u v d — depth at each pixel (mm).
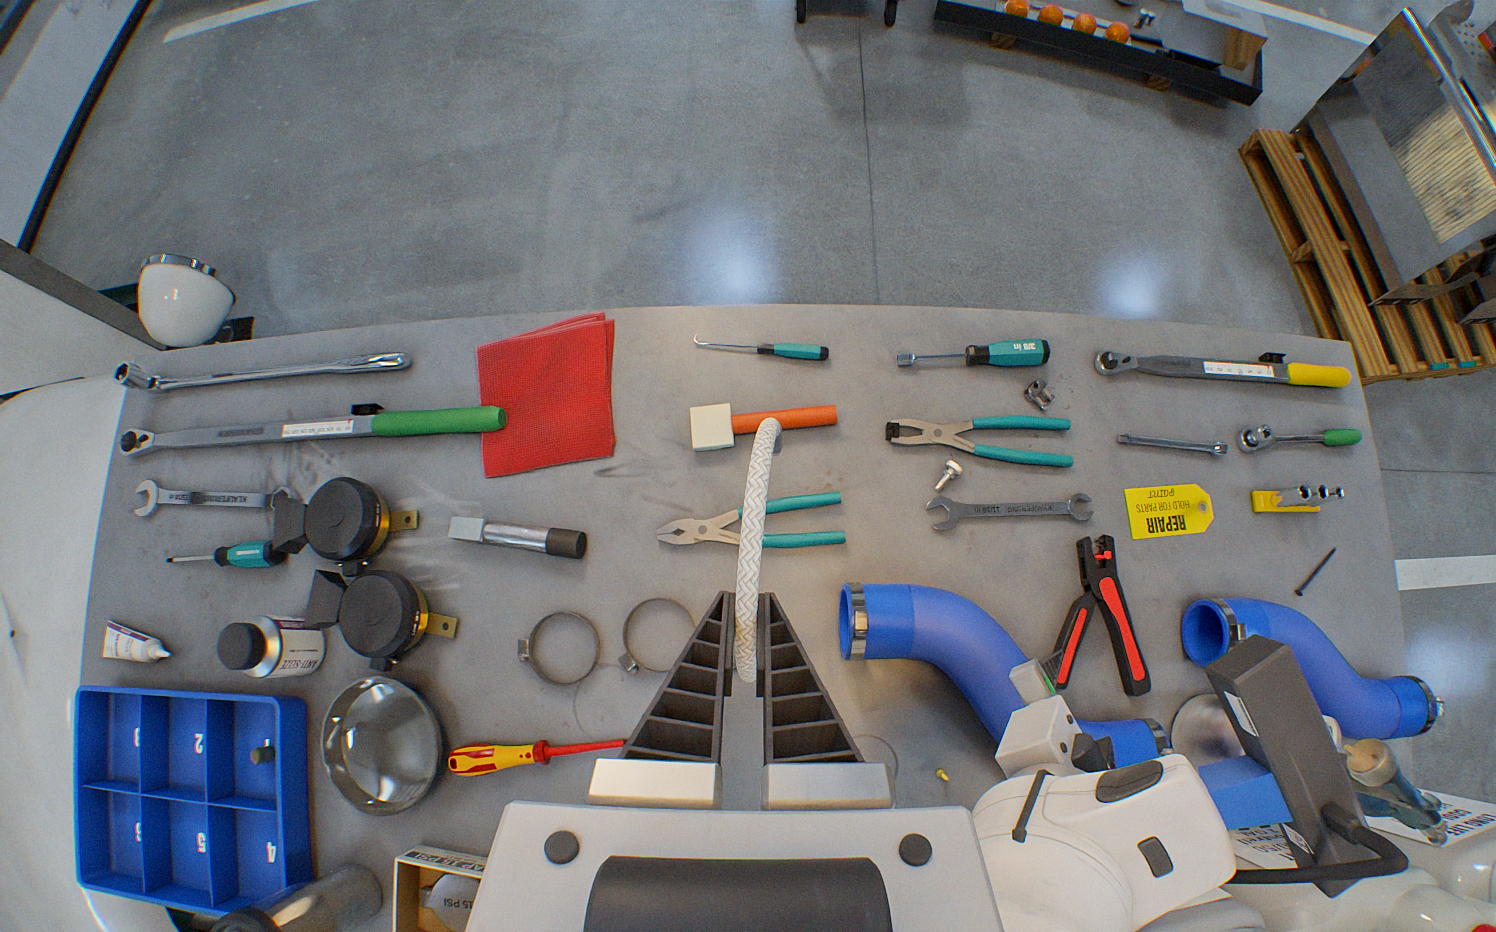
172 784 551
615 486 645
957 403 678
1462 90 1164
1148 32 1885
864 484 656
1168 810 227
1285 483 678
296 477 632
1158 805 228
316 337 667
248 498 616
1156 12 1915
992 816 264
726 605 174
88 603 587
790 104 1834
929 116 1846
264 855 545
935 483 659
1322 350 719
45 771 560
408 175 1744
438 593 616
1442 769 1496
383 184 1736
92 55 1738
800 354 670
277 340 665
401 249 1688
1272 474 680
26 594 596
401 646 558
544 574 625
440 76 1833
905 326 693
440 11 1905
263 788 560
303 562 614
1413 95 1297
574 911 86
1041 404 673
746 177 1768
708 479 651
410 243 1693
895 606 558
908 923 90
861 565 639
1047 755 303
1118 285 1749
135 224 1695
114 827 534
